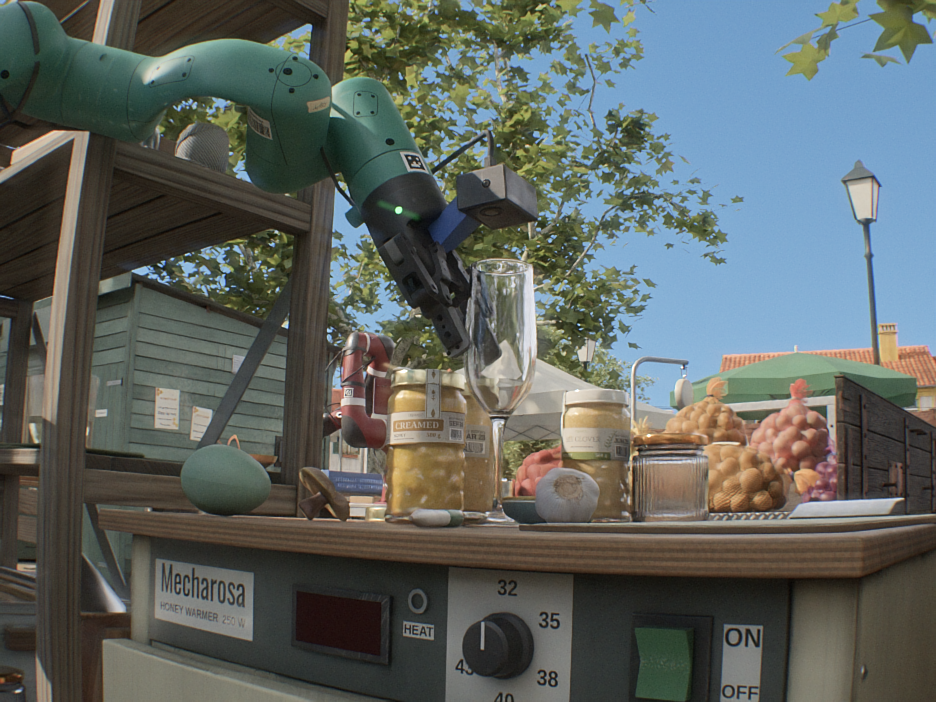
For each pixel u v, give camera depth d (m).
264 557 0.615
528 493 2.861
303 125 0.757
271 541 0.571
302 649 0.579
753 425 4.178
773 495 2.328
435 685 0.506
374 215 0.781
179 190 0.940
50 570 0.770
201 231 1.197
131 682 0.657
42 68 0.718
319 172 0.834
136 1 0.894
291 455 1.044
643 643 0.418
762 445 2.781
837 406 2.133
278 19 1.198
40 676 0.766
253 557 0.623
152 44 1.255
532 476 2.871
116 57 0.771
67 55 0.752
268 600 0.607
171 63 0.750
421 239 0.766
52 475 0.786
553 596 0.467
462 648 0.473
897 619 0.446
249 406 8.408
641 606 0.434
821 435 2.747
